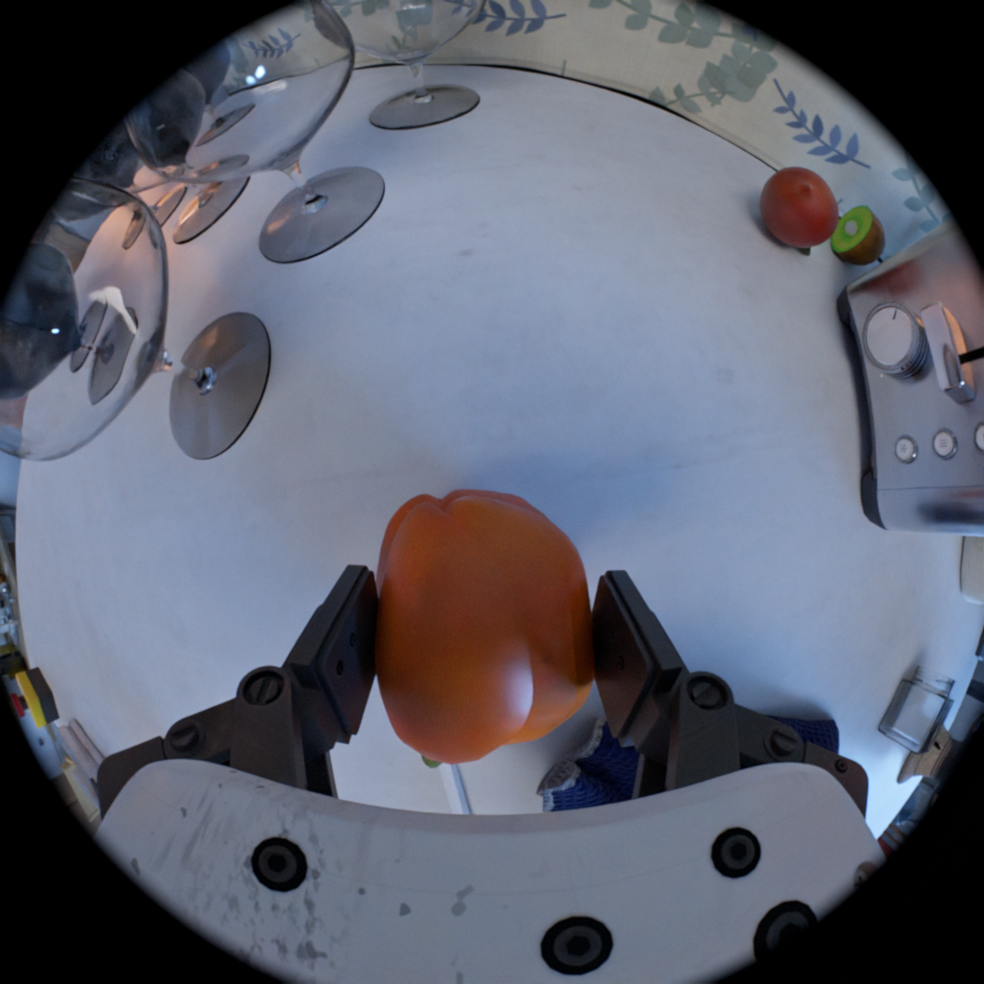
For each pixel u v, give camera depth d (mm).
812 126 83
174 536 147
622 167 148
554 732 143
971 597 116
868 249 109
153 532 148
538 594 77
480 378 146
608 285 146
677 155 148
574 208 148
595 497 145
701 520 144
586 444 145
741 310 145
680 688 53
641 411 145
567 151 149
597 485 145
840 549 142
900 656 138
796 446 143
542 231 147
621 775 125
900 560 140
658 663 58
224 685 145
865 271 144
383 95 153
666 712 54
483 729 72
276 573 146
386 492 146
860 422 143
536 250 147
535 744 143
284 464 147
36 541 152
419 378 147
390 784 143
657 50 94
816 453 143
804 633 141
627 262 146
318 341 148
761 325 145
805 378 144
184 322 150
